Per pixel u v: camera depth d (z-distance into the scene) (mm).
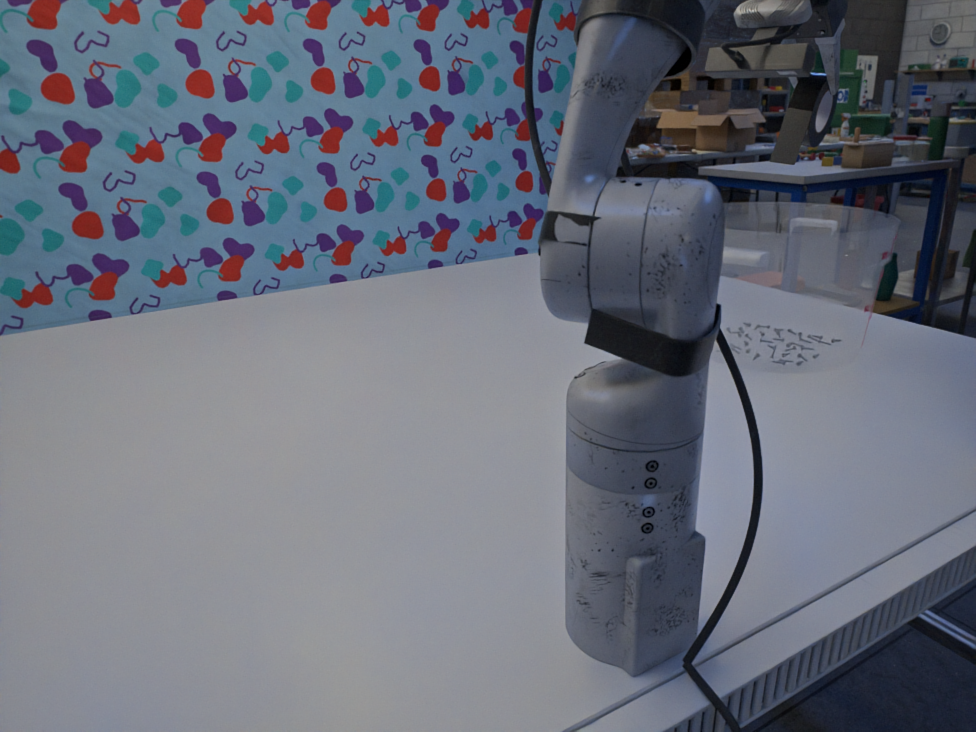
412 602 566
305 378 1051
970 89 10397
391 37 1523
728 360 473
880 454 770
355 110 1531
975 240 2661
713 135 5314
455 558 620
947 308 3823
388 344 1189
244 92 1410
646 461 433
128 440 868
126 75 1299
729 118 5173
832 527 643
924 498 683
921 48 10882
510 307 1381
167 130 1361
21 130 1243
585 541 473
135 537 665
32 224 1294
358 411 930
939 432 815
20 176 1263
